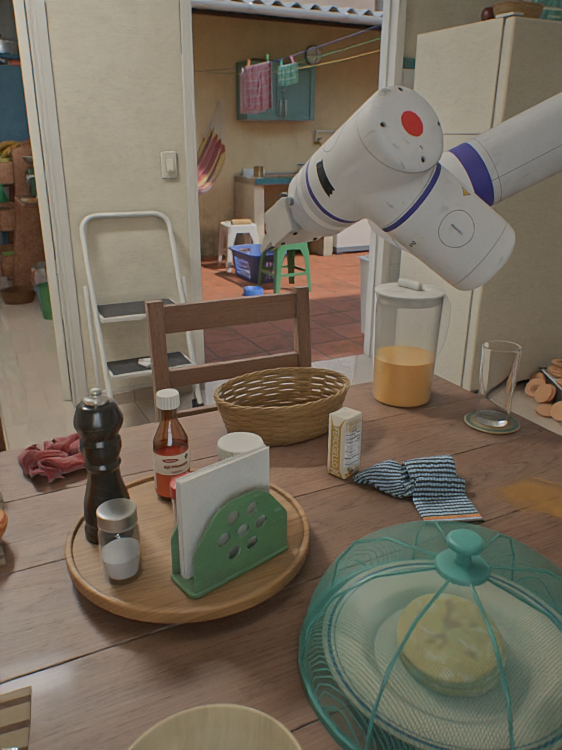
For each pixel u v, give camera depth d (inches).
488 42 106.92
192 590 26.55
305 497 36.15
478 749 20.35
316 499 35.95
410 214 28.01
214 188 262.98
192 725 19.77
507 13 102.56
